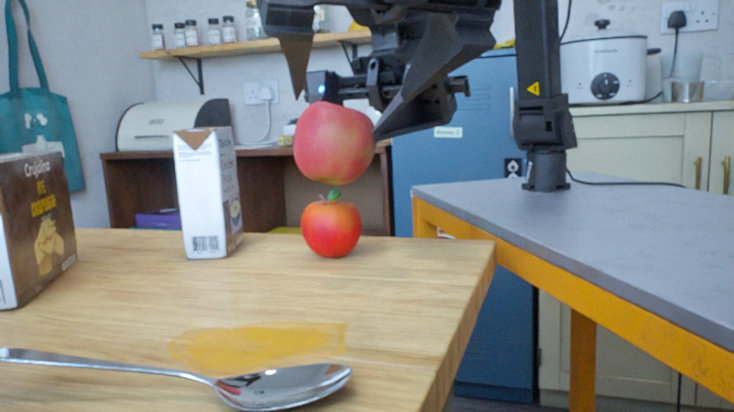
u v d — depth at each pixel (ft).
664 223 1.982
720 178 4.382
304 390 0.958
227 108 6.726
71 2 6.085
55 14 5.895
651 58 5.418
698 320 1.172
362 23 1.716
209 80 7.069
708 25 5.190
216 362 1.105
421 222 3.158
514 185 3.049
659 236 1.805
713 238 1.747
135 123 6.418
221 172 1.875
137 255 2.018
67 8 6.037
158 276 1.735
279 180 6.779
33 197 1.630
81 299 1.548
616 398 5.139
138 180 6.861
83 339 1.261
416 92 1.391
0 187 1.428
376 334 1.207
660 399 4.839
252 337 1.219
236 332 1.252
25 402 0.988
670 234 1.824
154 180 7.131
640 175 4.584
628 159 4.591
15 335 1.306
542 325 5.058
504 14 5.782
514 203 2.515
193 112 6.238
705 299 1.239
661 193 2.579
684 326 1.212
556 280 1.735
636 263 1.529
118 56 6.737
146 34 7.186
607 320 1.494
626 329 1.418
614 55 4.667
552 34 2.563
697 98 4.695
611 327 1.479
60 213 1.852
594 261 1.567
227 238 1.920
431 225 3.173
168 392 0.998
